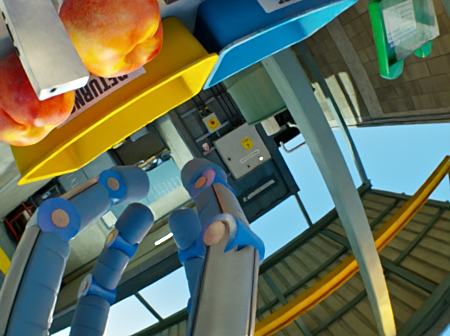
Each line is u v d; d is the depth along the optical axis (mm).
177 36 267
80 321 95
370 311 1905
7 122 146
